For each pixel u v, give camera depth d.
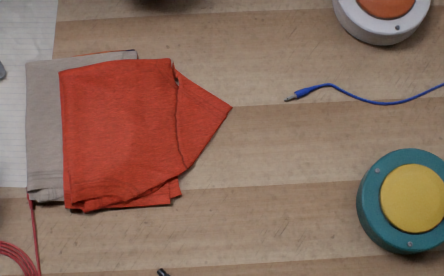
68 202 0.739
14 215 0.750
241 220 0.752
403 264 0.742
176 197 0.758
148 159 0.750
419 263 0.742
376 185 0.727
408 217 0.710
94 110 0.755
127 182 0.743
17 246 0.742
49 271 0.736
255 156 0.770
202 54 0.800
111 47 0.801
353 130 0.779
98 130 0.749
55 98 0.765
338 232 0.750
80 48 0.800
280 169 0.767
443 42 0.808
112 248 0.743
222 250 0.744
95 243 0.744
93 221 0.750
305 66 0.798
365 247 0.746
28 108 0.755
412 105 0.788
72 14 0.811
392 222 0.712
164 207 0.755
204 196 0.758
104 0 0.816
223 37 0.806
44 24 0.807
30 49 0.799
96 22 0.809
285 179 0.764
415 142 0.777
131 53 0.779
